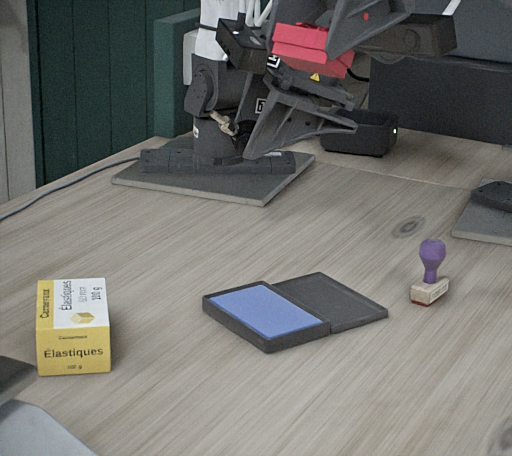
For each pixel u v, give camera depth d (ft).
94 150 10.354
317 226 4.256
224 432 2.872
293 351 3.303
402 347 3.360
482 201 4.481
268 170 4.702
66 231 4.089
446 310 3.616
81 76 10.144
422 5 5.438
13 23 10.285
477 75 5.300
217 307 3.438
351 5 2.899
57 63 10.208
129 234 4.091
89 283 3.324
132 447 2.787
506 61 5.356
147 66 9.813
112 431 2.851
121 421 2.898
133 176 4.598
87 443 2.794
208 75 4.499
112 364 3.177
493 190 4.549
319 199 4.537
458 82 5.350
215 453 2.780
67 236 4.045
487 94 5.309
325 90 3.895
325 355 3.289
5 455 2.270
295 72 3.916
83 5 9.886
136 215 4.273
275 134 3.897
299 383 3.127
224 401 3.016
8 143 10.775
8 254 3.868
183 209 4.357
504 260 4.031
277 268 3.866
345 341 3.379
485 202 4.472
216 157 4.670
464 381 3.183
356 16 2.919
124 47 9.849
